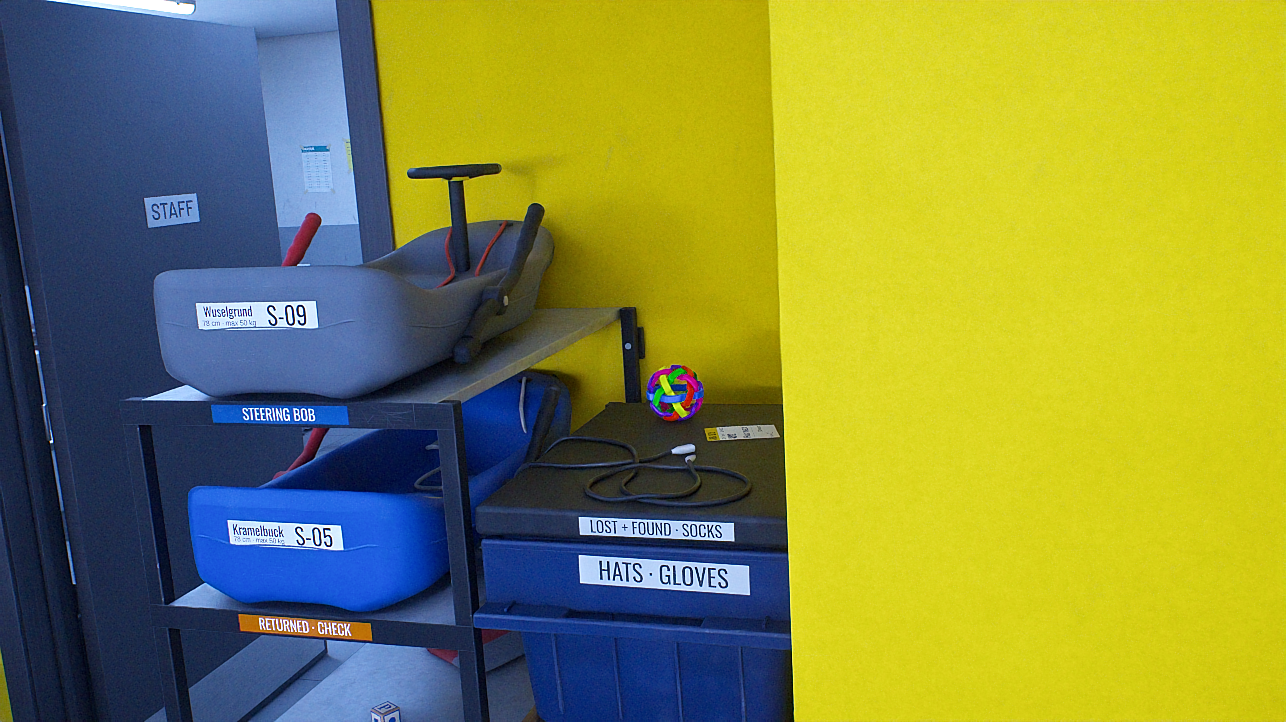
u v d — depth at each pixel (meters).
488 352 1.732
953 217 0.876
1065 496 0.894
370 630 1.483
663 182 2.082
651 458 1.558
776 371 2.093
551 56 2.094
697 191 2.068
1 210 2.664
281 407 1.454
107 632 2.914
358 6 2.166
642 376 2.168
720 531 1.324
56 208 2.757
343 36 2.186
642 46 2.044
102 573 2.898
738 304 2.088
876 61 0.869
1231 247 0.827
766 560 1.319
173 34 3.171
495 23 2.112
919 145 0.873
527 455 1.751
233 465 3.422
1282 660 0.873
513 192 2.167
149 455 1.545
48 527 2.797
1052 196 0.853
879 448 0.928
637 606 1.377
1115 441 0.875
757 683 1.382
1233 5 0.796
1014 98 0.847
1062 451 0.888
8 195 2.689
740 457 1.557
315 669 3.819
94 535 2.872
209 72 3.322
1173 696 0.901
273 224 3.628
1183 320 0.845
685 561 1.348
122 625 2.966
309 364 1.402
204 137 3.298
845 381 0.925
